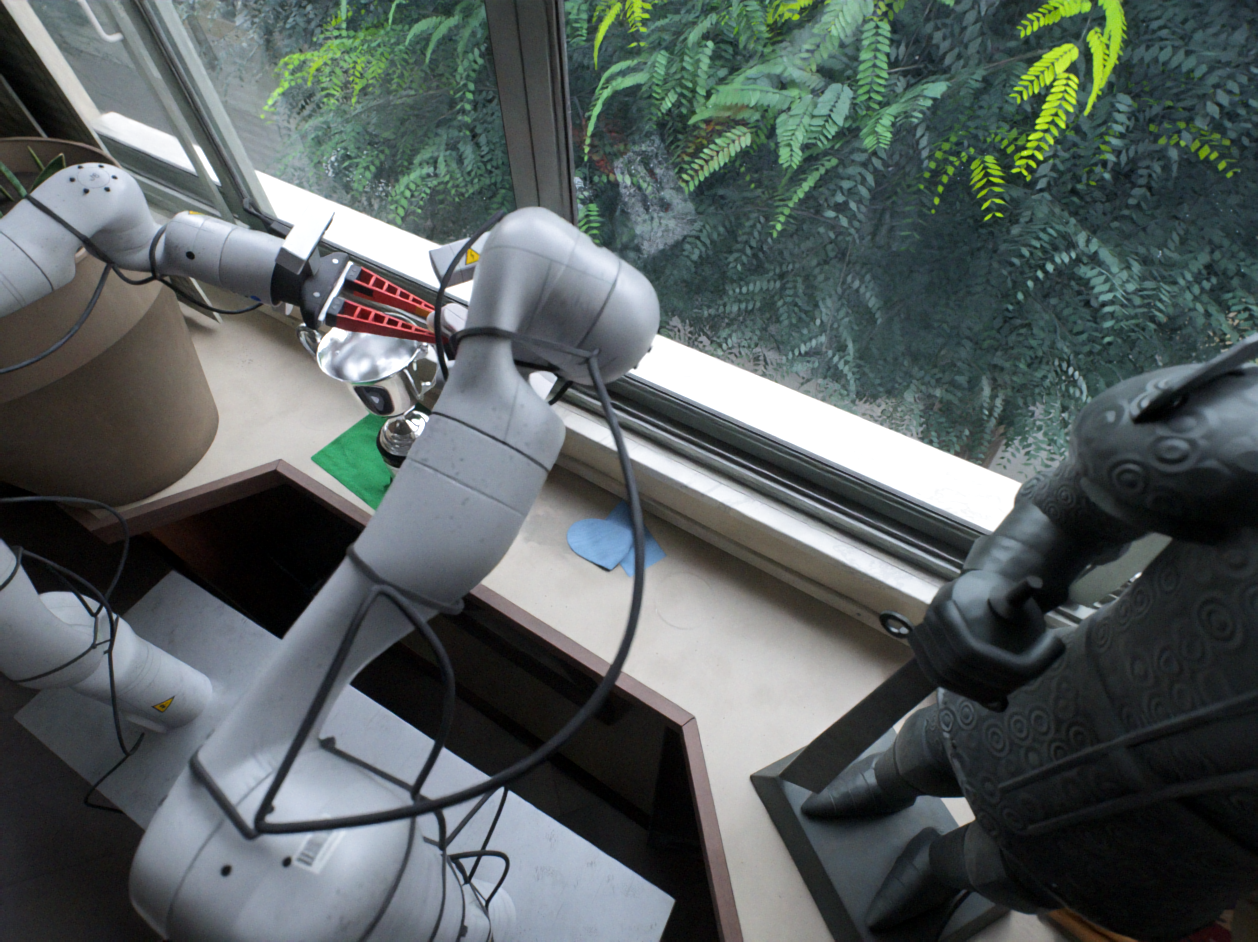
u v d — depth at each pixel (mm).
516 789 1478
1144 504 276
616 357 331
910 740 560
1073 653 366
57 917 1335
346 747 978
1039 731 385
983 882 504
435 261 495
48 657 739
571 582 972
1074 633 376
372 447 1133
